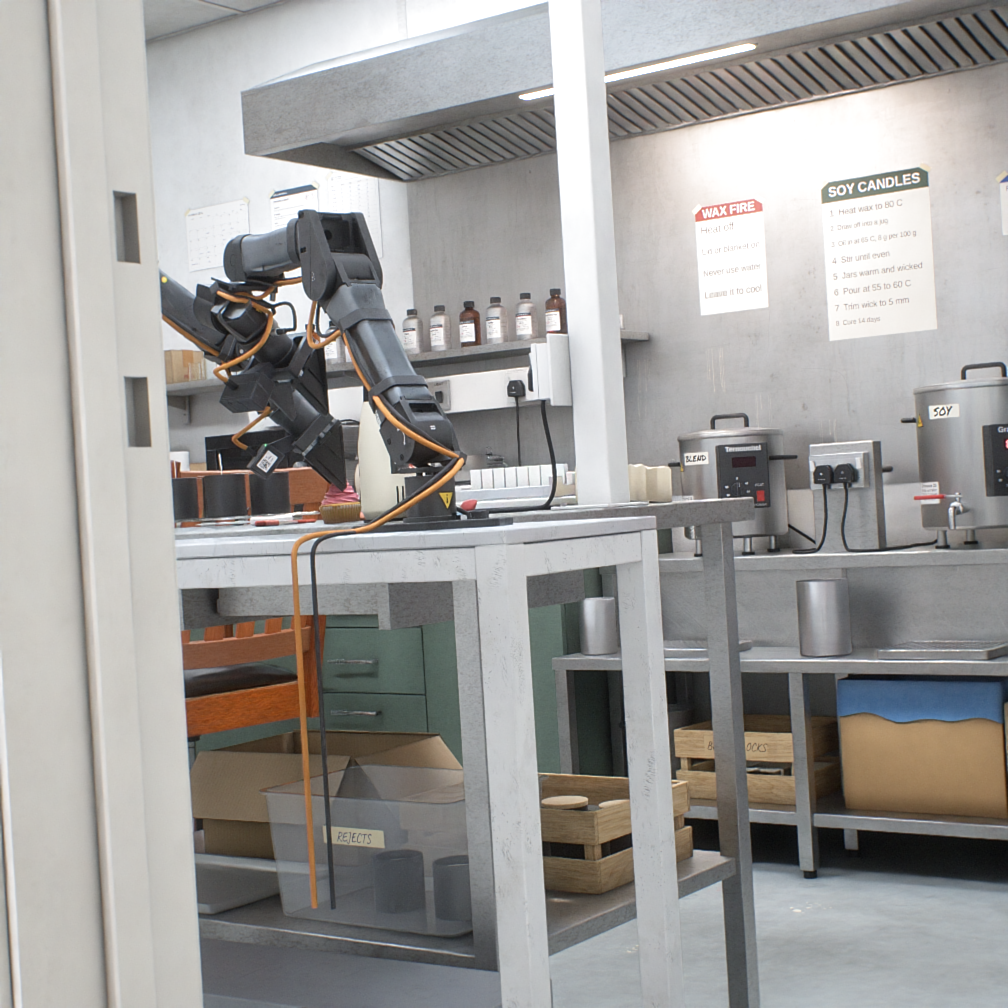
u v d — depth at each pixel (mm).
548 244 5128
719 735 2950
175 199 6050
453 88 4412
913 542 4494
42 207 1155
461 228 5315
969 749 3860
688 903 3836
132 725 1182
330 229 2260
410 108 4497
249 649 4317
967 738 3862
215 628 4230
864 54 4312
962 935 3438
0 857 1114
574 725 4396
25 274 1141
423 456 2094
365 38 5515
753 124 4716
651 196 4914
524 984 1845
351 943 2539
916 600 4100
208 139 5944
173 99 6037
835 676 4206
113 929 1162
